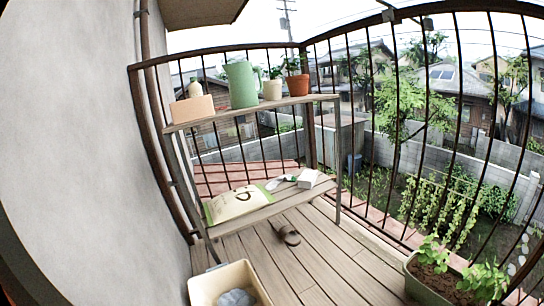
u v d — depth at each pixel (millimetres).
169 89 2098
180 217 909
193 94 682
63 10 111
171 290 459
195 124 543
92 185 271
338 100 786
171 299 420
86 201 232
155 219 623
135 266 329
